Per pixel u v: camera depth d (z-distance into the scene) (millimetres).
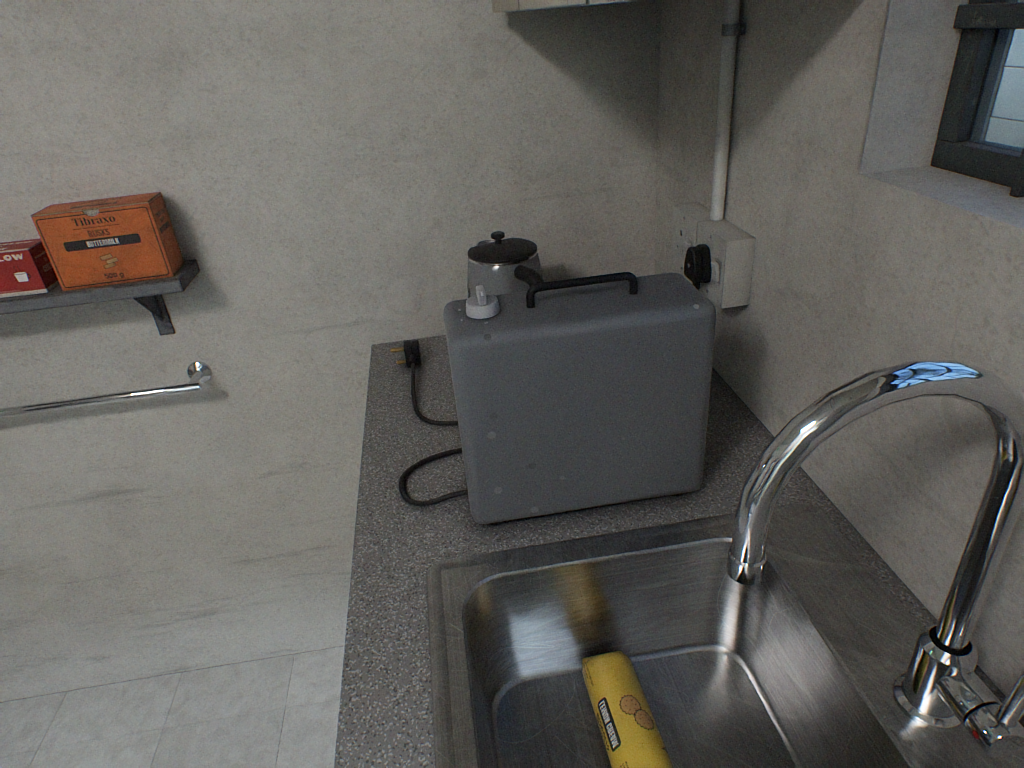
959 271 567
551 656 818
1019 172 565
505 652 802
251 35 1077
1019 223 515
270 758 1518
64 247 1102
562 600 781
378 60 1120
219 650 1728
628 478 806
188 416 1391
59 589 1564
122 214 1091
